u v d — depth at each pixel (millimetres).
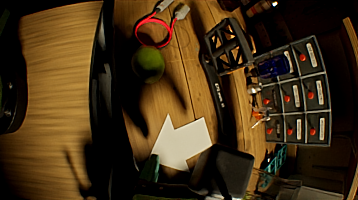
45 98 202
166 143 260
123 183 991
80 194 208
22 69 167
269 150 396
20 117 151
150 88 260
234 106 336
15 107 131
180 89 283
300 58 214
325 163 252
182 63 291
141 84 254
